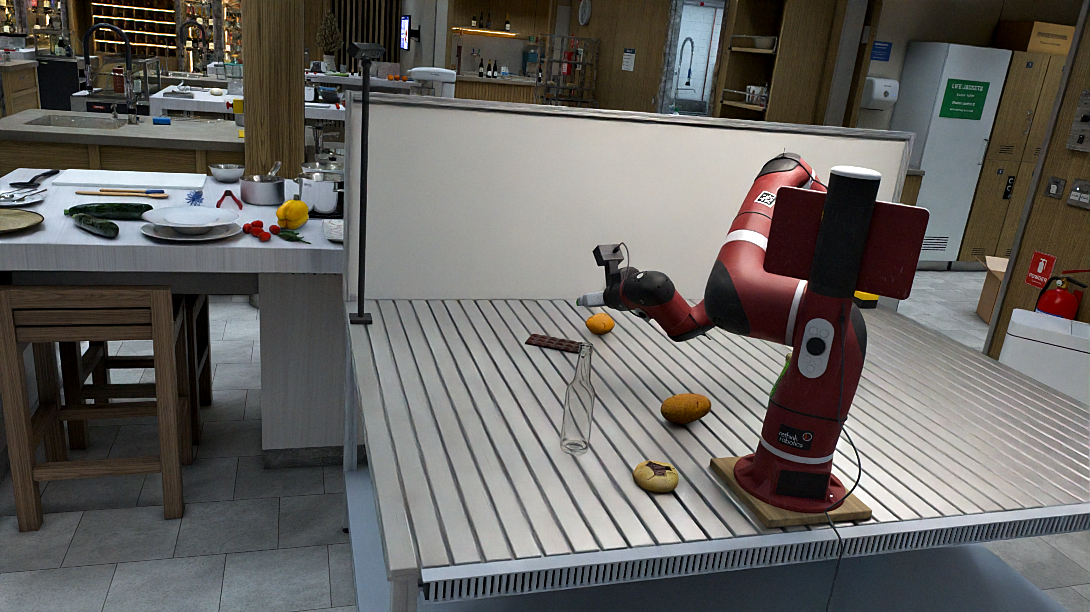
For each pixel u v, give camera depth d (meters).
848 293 1.392
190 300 2.946
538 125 2.382
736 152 2.594
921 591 2.214
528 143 2.392
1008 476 1.705
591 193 2.501
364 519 2.290
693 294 2.726
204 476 2.843
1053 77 6.599
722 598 2.104
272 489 2.805
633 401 1.890
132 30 12.655
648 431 1.750
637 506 1.456
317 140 4.839
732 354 2.256
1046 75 6.573
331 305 2.766
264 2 3.981
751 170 2.631
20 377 2.308
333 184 2.772
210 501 2.702
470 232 2.433
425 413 1.730
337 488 2.849
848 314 1.409
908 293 1.388
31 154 4.131
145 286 2.359
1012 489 1.652
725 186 2.624
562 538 1.340
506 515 1.389
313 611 2.246
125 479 2.778
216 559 2.419
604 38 8.764
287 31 4.065
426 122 2.288
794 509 1.452
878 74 6.667
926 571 2.306
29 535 2.444
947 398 2.102
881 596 2.176
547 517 1.395
